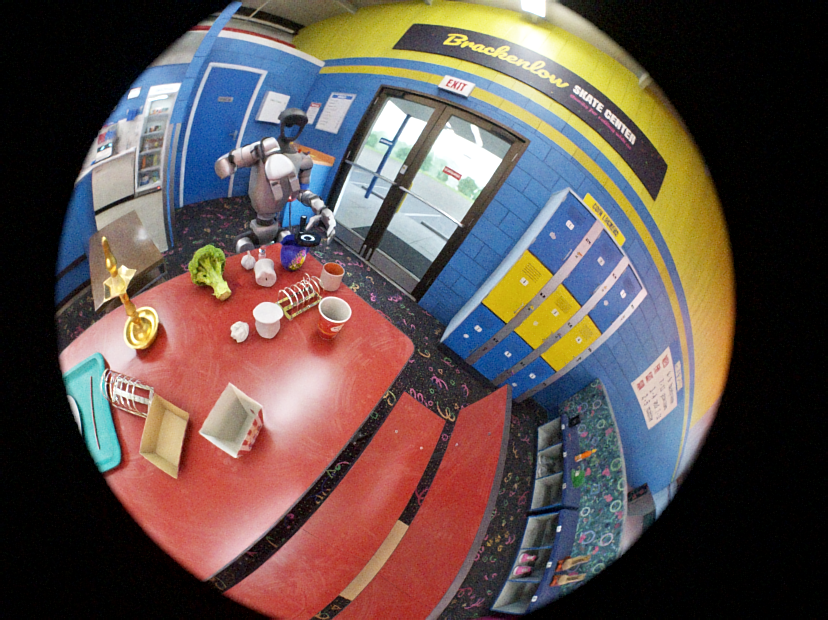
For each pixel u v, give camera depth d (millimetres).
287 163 396
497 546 493
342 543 274
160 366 217
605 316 958
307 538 248
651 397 863
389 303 2058
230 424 226
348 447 910
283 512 183
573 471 759
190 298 377
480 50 676
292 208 2061
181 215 1313
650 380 897
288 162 398
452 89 1079
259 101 1249
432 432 764
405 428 732
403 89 1281
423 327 2035
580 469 808
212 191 1730
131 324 179
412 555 200
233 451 175
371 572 299
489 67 787
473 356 1697
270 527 141
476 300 1616
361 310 714
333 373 489
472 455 455
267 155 356
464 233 1742
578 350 1165
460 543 179
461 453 506
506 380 1615
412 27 670
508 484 996
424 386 1490
